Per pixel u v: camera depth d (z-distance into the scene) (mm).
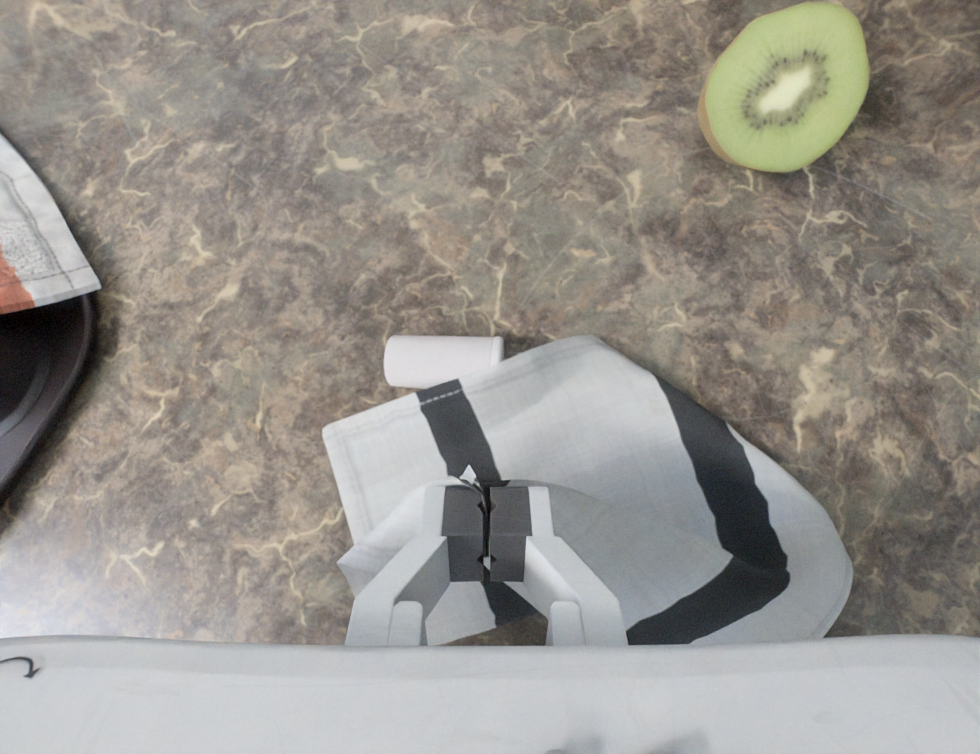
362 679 89
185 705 85
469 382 185
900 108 226
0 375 199
